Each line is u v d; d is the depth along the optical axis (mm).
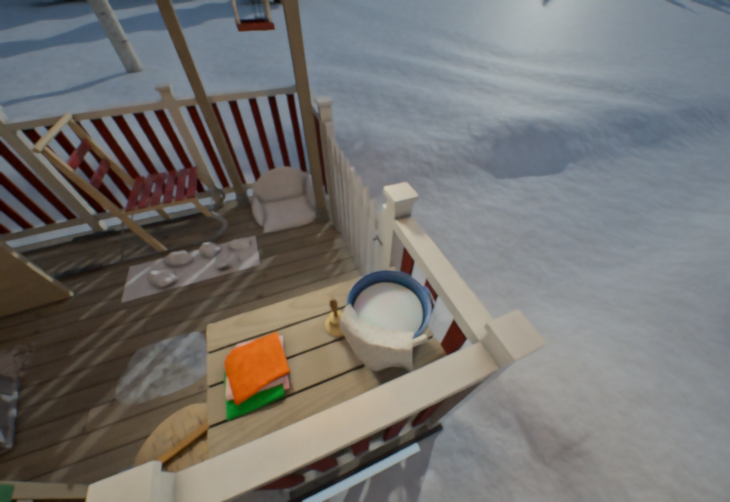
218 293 1744
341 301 915
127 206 1665
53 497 804
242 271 1872
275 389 705
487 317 677
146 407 1281
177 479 446
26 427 1196
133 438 1191
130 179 1873
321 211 2157
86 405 1274
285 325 850
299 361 773
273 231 2142
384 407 533
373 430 506
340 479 1123
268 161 2273
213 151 2047
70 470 1099
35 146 1243
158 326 1574
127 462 1130
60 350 1453
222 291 1755
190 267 1883
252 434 648
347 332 659
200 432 873
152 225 2177
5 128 1469
